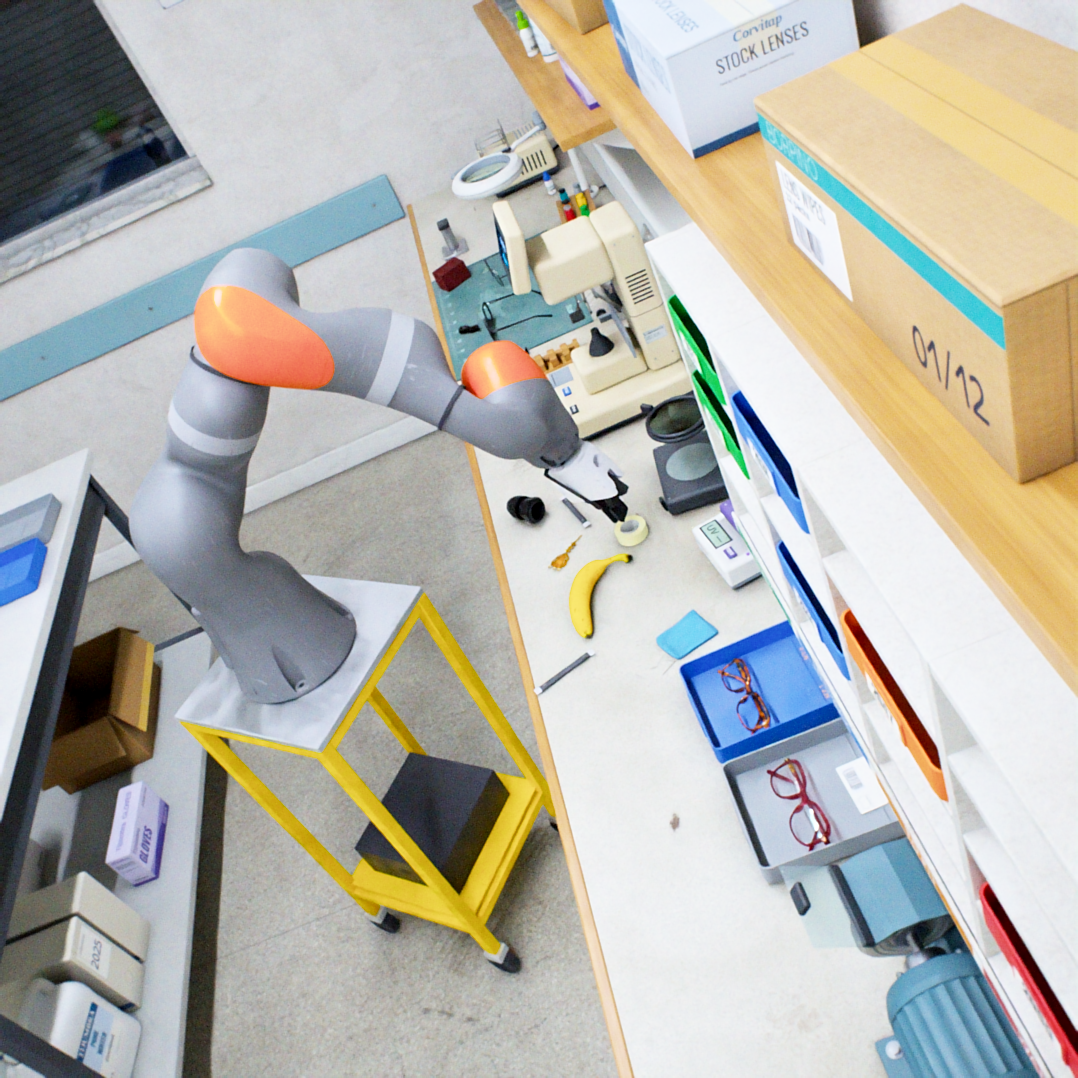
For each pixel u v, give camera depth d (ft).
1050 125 1.914
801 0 3.023
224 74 10.314
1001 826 1.943
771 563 3.879
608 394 6.683
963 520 1.850
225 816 9.724
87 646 10.069
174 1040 7.314
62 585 8.273
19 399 11.949
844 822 4.226
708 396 3.684
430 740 9.474
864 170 2.042
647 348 6.536
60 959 7.114
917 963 3.272
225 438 5.066
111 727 9.116
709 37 3.047
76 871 8.845
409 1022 7.589
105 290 11.380
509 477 6.764
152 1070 7.207
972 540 1.811
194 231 11.176
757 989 3.902
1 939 6.096
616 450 6.558
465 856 7.359
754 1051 3.751
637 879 4.403
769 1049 3.738
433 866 6.712
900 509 2.179
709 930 4.132
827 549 2.556
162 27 9.972
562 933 7.652
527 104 11.021
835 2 3.041
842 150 2.131
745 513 4.117
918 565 2.057
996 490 1.871
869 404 2.159
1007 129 1.958
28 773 6.939
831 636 3.134
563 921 7.718
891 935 3.206
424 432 13.149
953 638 1.906
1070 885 1.825
